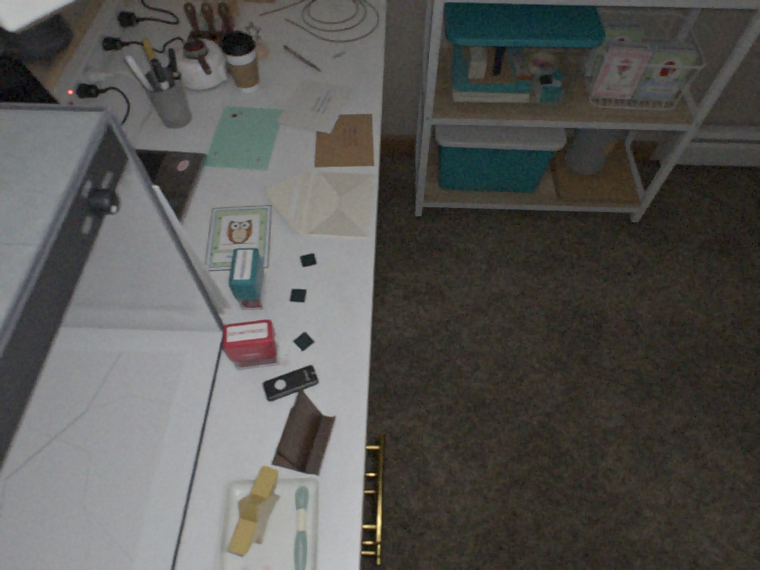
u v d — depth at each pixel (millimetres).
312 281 836
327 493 664
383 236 1851
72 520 637
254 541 591
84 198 418
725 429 1485
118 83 1102
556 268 1781
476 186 1809
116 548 621
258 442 698
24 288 350
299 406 646
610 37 1493
